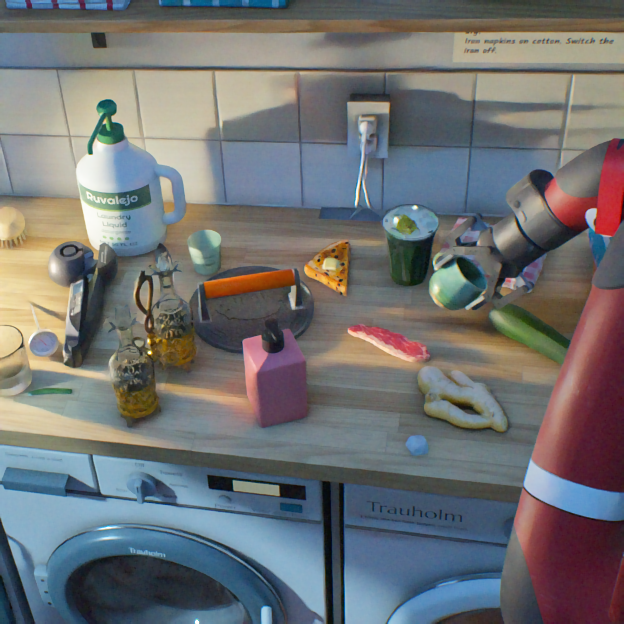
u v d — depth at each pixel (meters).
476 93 1.922
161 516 1.954
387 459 1.690
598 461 1.132
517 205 1.587
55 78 2.131
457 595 1.821
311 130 2.058
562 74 1.859
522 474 1.634
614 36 1.800
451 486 1.657
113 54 2.072
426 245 1.901
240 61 2.012
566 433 1.148
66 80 2.127
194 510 1.918
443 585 1.843
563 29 1.538
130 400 1.772
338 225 2.122
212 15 1.679
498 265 1.649
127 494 1.931
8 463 1.963
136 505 1.952
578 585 1.143
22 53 2.124
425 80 1.931
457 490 1.659
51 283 2.117
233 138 2.114
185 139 2.145
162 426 1.806
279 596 2.021
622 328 1.111
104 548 1.990
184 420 1.809
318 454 1.717
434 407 1.721
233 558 1.947
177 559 1.950
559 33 1.821
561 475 1.150
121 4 1.728
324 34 1.934
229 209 2.208
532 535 1.174
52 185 2.308
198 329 1.954
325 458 1.709
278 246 2.101
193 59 2.035
